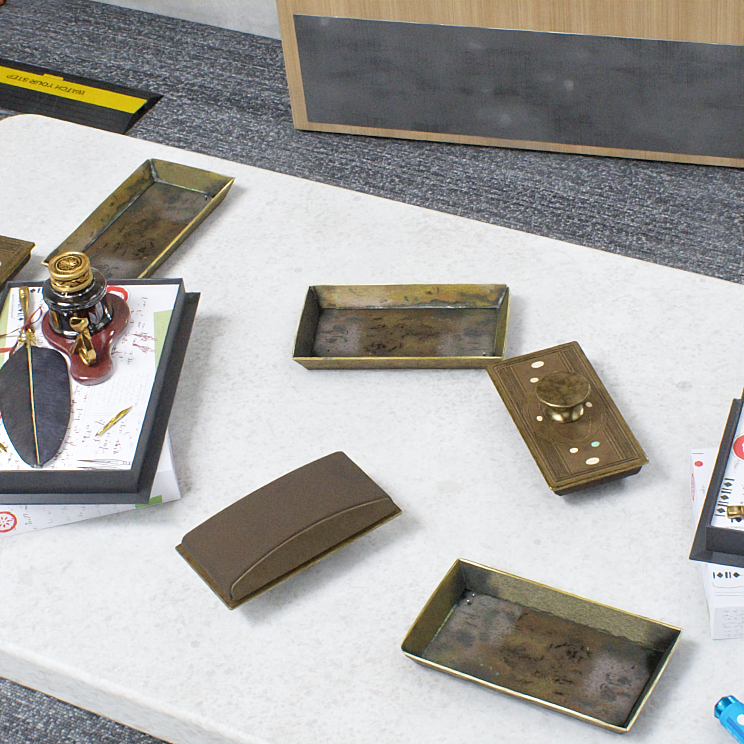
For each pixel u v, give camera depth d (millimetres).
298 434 1679
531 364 1674
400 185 3209
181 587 1559
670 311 1753
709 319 1739
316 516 1529
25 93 3496
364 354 1746
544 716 1429
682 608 1493
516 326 1758
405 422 1678
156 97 3457
